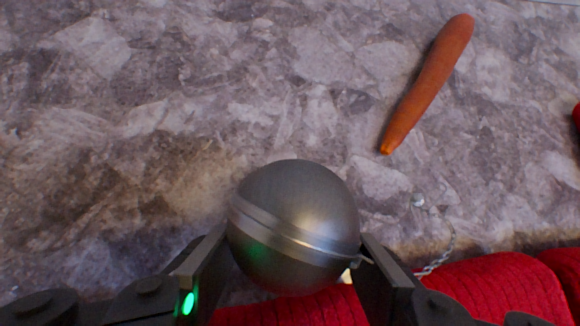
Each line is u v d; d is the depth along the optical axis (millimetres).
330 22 207
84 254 124
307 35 198
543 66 236
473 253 159
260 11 198
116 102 153
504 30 245
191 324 58
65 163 136
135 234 130
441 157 181
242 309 107
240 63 178
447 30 195
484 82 215
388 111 186
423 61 211
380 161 171
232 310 108
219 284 76
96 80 155
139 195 137
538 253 168
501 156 190
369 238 86
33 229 123
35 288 116
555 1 274
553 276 127
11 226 122
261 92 173
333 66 192
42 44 157
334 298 112
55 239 124
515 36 245
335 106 180
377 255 73
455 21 197
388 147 160
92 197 133
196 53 175
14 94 144
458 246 159
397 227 157
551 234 174
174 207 138
